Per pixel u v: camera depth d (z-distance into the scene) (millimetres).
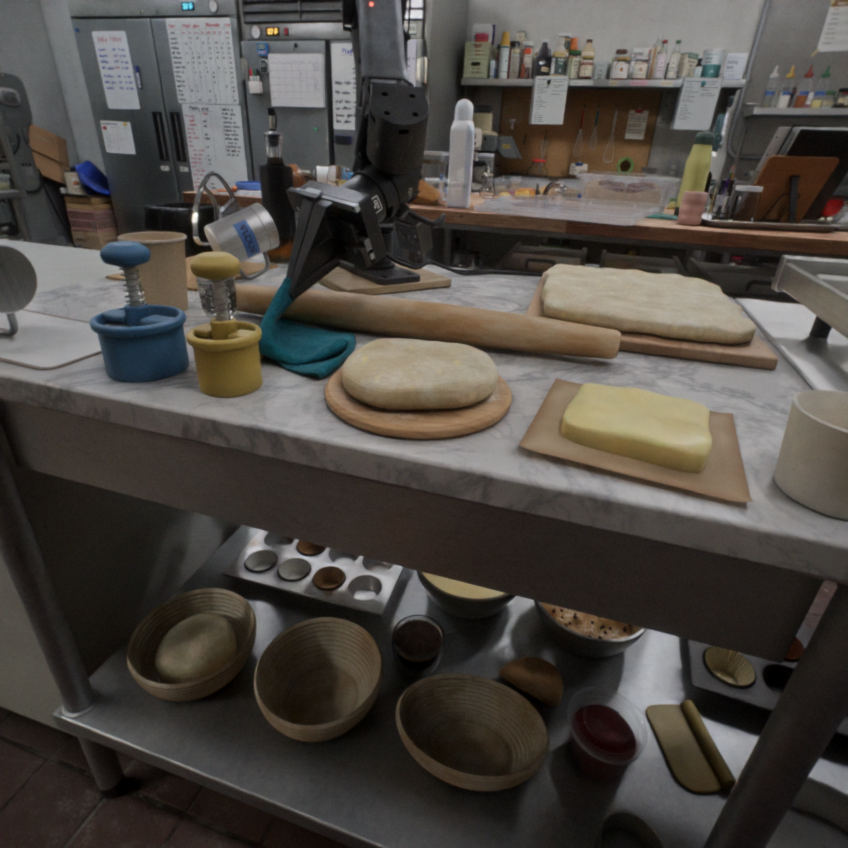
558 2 3624
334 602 1062
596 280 792
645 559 457
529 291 875
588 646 939
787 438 360
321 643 965
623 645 938
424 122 528
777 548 334
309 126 3523
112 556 989
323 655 964
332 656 964
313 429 423
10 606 890
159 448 586
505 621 1075
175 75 3683
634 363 588
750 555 341
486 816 756
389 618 1070
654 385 533
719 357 593
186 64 3627
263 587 1130
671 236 1727
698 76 3335
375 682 887
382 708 896
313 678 933
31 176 3649
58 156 4301
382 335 640
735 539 340
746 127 3505
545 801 777
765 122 3557
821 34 3302
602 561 471
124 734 840
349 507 536
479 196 2571
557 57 3490
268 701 859
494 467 383
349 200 534
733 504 353
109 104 3927
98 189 4198
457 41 3644
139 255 463
